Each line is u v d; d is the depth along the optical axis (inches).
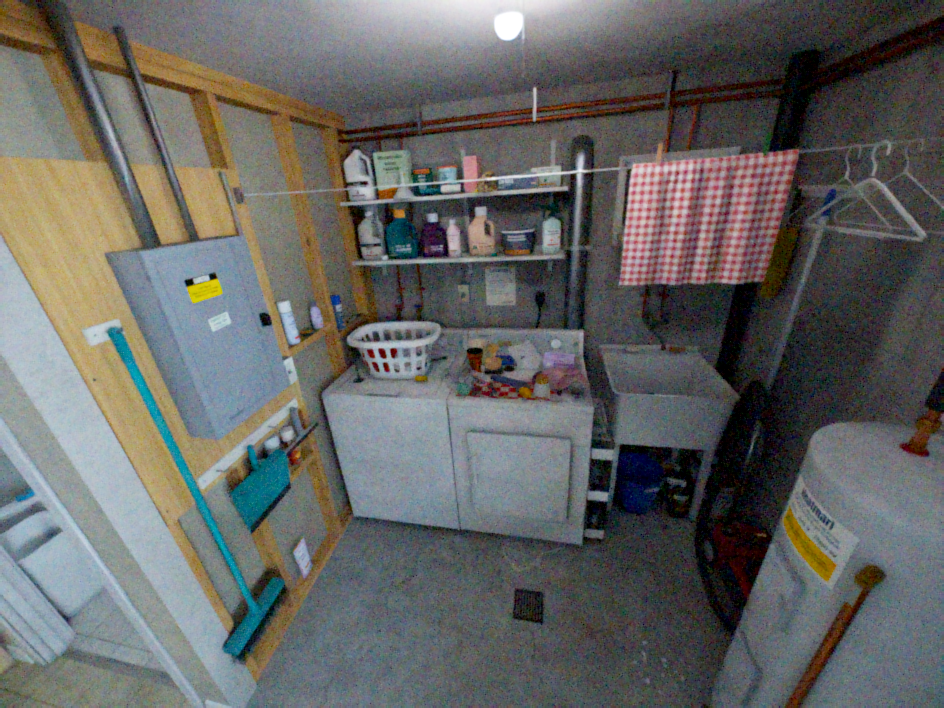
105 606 71.91
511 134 75.28
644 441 73.84
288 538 69.77
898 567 27.46
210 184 48.35
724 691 48.42
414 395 69.79
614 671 56.93
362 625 65.54
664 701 53.27
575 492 70.33
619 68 61.34
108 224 37.14
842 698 33.26
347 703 55.49
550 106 70.71
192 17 35.64
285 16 36.72
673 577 69.72
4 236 30.01
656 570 71.19
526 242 74.85
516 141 75.62
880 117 49.36
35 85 34.03
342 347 87.24
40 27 32.21
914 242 44.48
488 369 76.02
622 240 71.18
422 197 73.91
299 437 64.30
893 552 27.50
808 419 61.48
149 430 41.44
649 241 43.48
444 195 72.88
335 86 59.98
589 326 88.69
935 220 42.14
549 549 76.84
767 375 72.89
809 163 62.48
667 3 39.80
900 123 46.55
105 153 35.59
